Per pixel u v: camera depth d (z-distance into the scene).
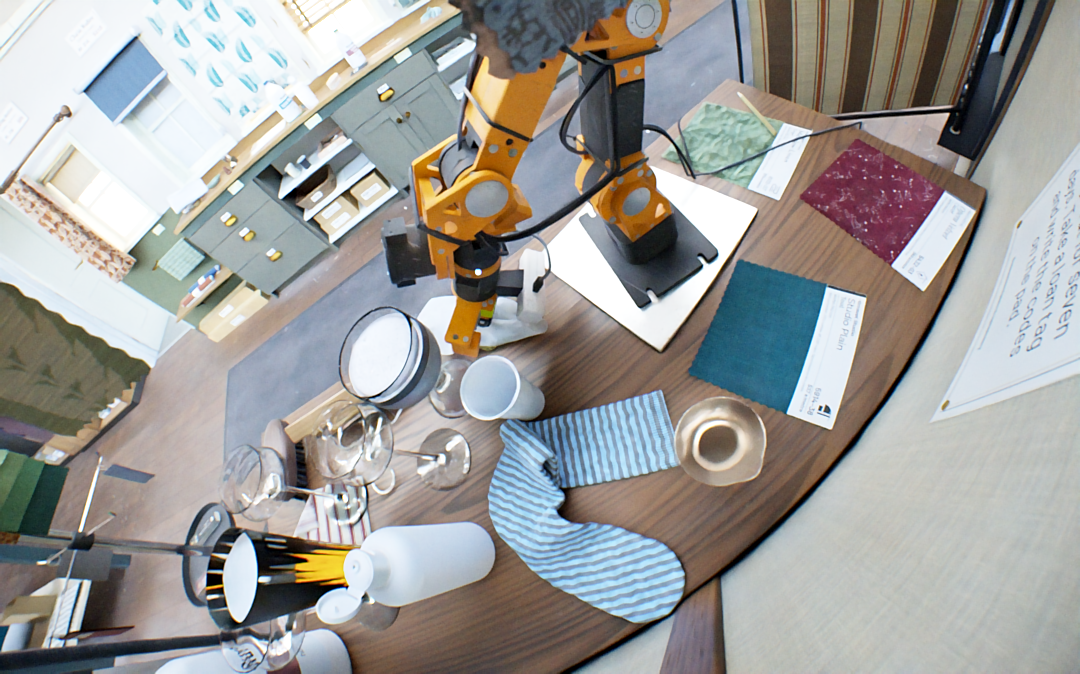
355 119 1.884
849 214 0.393
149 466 1.273
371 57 1.912
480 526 0.296
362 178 2.167
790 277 0.379
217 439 1.334
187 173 1.756
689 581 0.200
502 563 0.259
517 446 0.324
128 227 1.617
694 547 0.222
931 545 0.063
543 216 1.725
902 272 0.311
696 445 0.293
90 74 1.129
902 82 0.567
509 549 0.269
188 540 0.622
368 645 0.199
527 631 0.198
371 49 2.041
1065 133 0.144
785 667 0.061
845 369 0.279
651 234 0.433
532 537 0.265
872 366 0.268
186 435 1.403
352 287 1.859
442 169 0.325
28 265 1.356
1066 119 0.149
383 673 0.174
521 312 0.372
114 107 1.289
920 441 0.133
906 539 0.078
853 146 0.456
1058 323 0.077
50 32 0.959
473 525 0.290
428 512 0.320
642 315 0.420
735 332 0.365
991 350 0.122
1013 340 0.106
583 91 0.308
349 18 1.991
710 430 0.299
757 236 0.437
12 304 0.052
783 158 0.499
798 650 0.066
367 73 1.802
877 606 0.059
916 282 0.295
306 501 0.355
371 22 2.055
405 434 0.409
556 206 1.739
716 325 0.380
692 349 0.373
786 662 0.064
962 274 0.268
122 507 1.060
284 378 1.530
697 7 2.642
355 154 2.264
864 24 0.528
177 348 2.098
